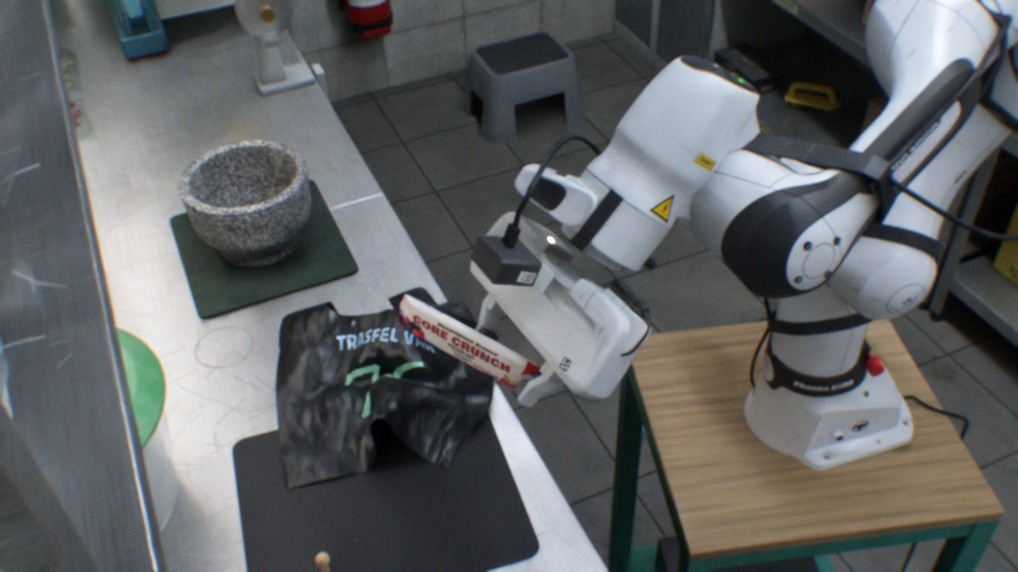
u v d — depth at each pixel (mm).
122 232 1413
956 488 1261
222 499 1059
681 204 811
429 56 3431
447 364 1182
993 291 2338
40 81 822
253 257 1313
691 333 1485
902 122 776
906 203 1038
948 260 2376
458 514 1033
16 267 642
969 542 1272
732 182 803
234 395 1171
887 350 1446
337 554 1001
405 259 1348
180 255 1361
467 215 2883
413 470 1077
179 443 1118
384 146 3168
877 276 1029
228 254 1311
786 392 1264
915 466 1288
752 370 1347
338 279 1321
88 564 315
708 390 1398
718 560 1225
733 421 1355
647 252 814
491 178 3018
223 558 1004
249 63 1770
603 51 3586
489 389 1142
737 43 3175
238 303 1283
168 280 1331
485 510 1035
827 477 1280
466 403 1104
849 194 766
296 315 1226
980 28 812
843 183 765
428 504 1043
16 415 546
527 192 780
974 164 1042
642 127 781
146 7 1737
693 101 766
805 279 775
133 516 493
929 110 778
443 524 1024
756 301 2571
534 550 997
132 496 502
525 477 1068
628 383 1506
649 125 778
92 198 1477
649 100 785
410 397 1081
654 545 1876
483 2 3388
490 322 898
